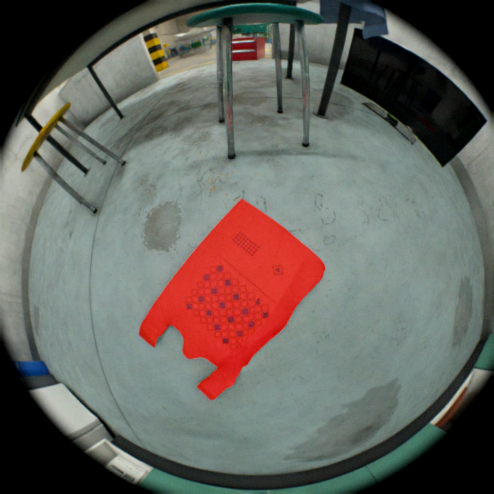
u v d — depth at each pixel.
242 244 0.369
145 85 1.014
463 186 0.419
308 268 0.350
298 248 0.364
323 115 0.514
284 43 0.744
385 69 0.263
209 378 0.278
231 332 0.307
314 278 0.343
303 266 0.350
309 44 0.701
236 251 0.364
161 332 0.317
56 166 0.757
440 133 0.278
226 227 0.381
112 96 0.885
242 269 0.351
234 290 0.337
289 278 0.338
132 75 0.744
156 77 0.965
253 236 0.375
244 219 0.388
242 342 0.300
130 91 0.985
